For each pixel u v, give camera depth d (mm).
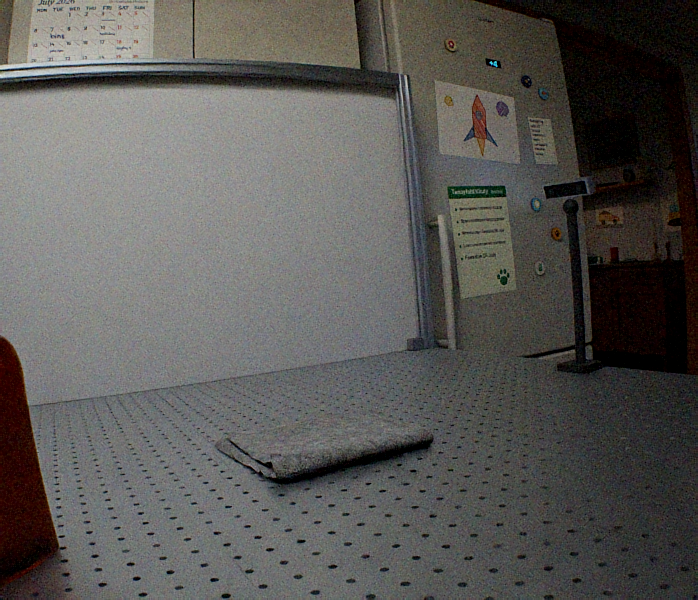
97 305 1037
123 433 760
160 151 1088
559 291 1719
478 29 1567
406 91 1336
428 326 1370
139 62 1029
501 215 1597
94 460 637
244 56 1310
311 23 1392
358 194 1305
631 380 810
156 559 382
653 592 272
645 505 391
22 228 960
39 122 965
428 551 378
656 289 3803
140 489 535
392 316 1352
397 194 1355
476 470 531
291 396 952
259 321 1197
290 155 1224
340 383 1033
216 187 1147
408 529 418
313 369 1209
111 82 1031
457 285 1524
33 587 323
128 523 449
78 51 1114
